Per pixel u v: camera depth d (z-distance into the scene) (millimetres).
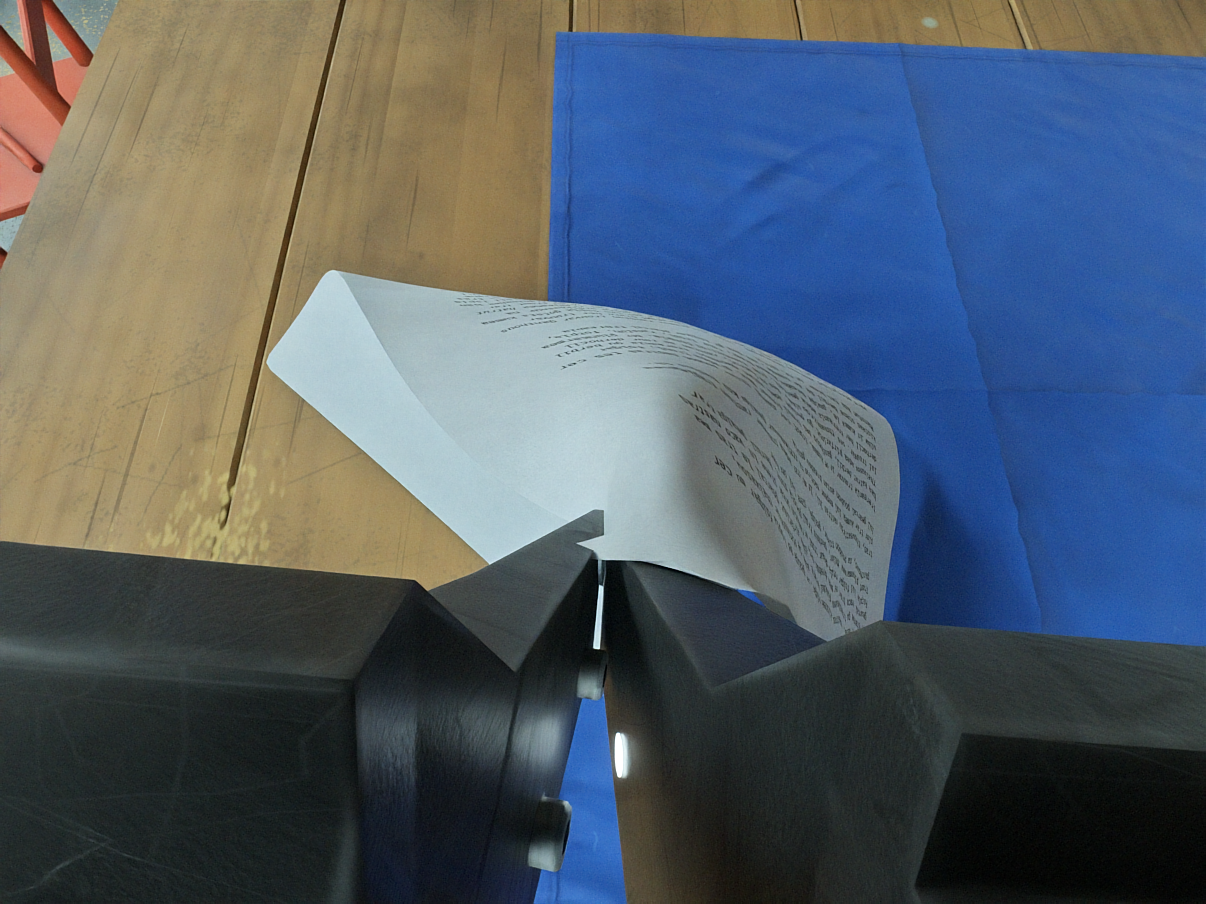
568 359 142
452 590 58
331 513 255
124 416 268
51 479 257
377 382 272
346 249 302
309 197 313
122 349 280
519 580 62
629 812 65
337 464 262
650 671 59
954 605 245
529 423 123
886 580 241
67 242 300
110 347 280
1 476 257
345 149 325
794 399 203
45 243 300
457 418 132
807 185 323
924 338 290
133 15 360
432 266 300
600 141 329
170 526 251
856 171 327
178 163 320
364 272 298
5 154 1064
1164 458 270
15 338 281
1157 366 287
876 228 313
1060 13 380
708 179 322
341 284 251
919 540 255
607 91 343
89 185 313
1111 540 256
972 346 288
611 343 153
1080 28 375
